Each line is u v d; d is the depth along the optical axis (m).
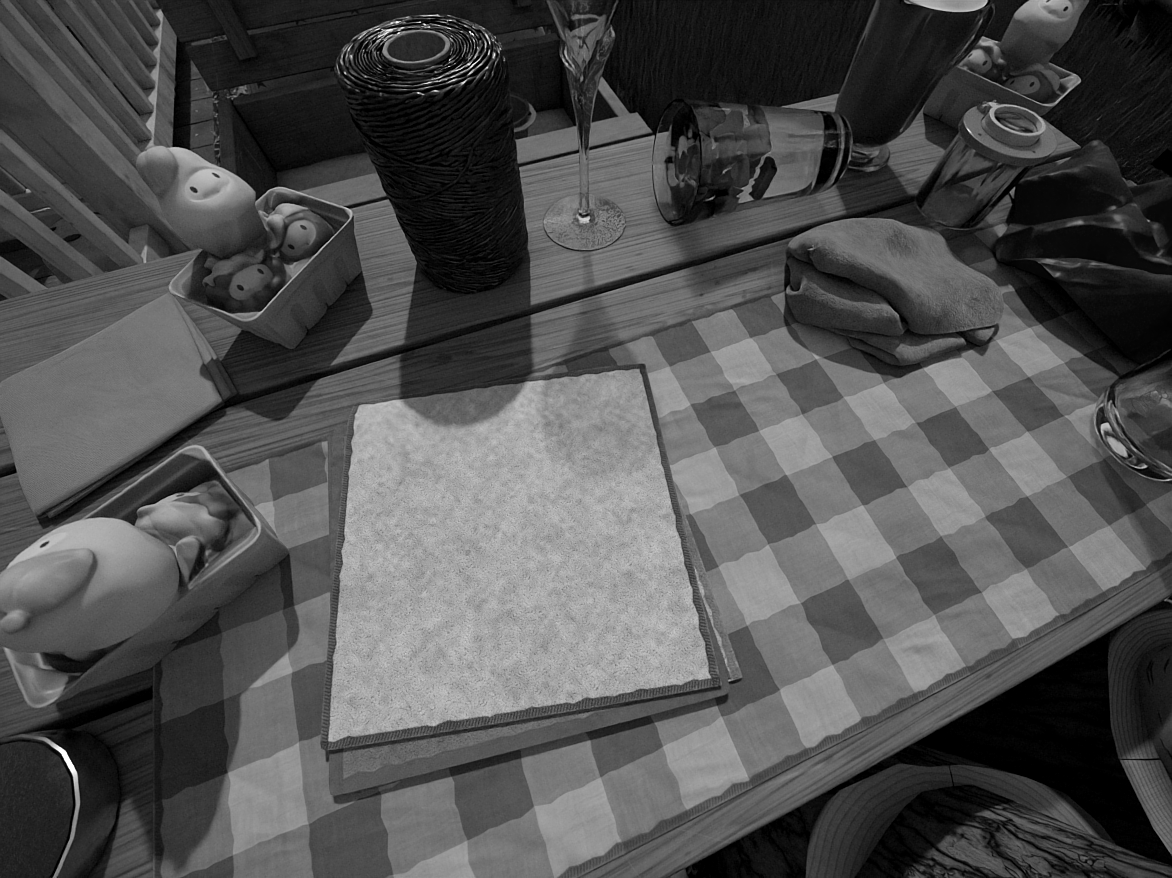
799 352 0.331
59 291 0.355
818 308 0.320
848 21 1.527
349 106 0.248
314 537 0.270
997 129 0.333
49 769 0.201
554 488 0.277
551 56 1.200
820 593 0.259
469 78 0.234
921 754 0.390
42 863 0.186
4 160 0.691
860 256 0.307
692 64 1.444
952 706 0.235
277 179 1.178
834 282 0.323
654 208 0.400
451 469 0.282
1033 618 0.253
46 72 0.775
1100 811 0.371
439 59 0.242
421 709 0.226
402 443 0.289
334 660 0.235
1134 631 0.396
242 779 0.219
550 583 0.253
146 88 1.188
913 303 0.312
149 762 0.222
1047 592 0.259
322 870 0.204
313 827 0.211
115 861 0.205
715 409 0.310
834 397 0.315
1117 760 0.355
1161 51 1.575
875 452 0.297
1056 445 0.301
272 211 0.335
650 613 0.247
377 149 0.259
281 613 0.252
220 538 0.224
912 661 0.244
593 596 0.250
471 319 0.344
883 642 0.248
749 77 1.366
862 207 0.403
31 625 0.153
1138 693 0.375
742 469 0.291
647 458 0.286
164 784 0.217
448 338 0.346
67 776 0.201
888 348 0.319
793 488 0.286
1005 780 0.350
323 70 1.259
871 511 0.280
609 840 0.210
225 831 0.210
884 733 0.230
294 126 1.119
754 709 0.234
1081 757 0.384
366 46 0.250
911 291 0.309
